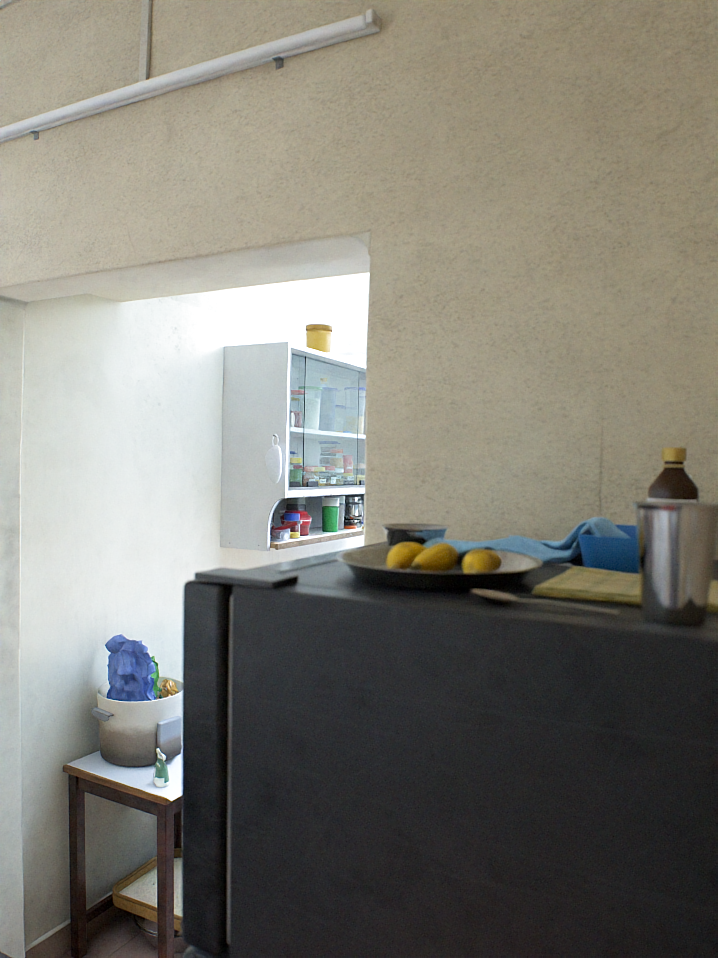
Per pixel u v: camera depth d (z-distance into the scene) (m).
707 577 0.569
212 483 2.876
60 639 2.228
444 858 0.624
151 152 1.563
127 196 1.596
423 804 0.633
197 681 0.748
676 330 1.086
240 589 0.722
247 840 0.721
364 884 0.661
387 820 0.649
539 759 0.586
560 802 0.578
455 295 1.246
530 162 1.183
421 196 1.273
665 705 0.541
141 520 2.531
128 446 2.465
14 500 1.946
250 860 0.720
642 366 1.109
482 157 1.221
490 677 0.605
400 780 0.643
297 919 0.695
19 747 1.973
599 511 1.140
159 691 2.327
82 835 2.230
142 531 2.537
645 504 0.575
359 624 0.661
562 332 1.163
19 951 1.972
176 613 2.706
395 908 0.646
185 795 0.758
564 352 1.162
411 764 0.638
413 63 1.278
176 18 1.530
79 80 1.667
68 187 1.683
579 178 1.148
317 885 0.684
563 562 0.942
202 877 0.749
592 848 0.566
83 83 1.661
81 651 2.304
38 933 2.160
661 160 1.091
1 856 1.922
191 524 2.770
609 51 1.124
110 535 2.404
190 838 0.756
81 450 2.284
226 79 1.469
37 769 2.156
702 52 1.061
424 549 0.853
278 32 1.409
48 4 1.720
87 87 1.655
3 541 1.918
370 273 1.324
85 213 1.657
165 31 1.544
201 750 0.747
